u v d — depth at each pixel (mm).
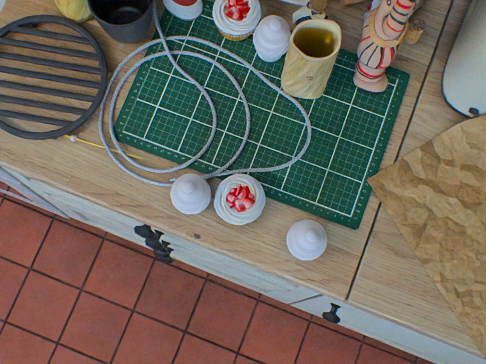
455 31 917
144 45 888
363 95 889
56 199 1287
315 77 814
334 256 844
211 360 1692
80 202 1157
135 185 854
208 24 902
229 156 864
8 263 1724
